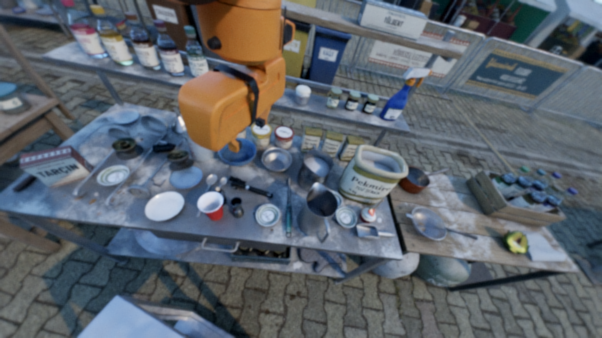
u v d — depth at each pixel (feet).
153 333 1.630
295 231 2.442
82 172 2.313
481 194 3.484
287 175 3.009
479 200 3.497
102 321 1.619
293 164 3.185
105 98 7.016
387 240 2.610
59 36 9.072
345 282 4.548
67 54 2.330
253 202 2.594
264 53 0.684
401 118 2.904
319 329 3.901
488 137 10.728
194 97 0.654
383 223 2.773
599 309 5.306
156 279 3.936
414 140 9.157
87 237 4.176
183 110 0.683
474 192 3.618
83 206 2.176
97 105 6.721
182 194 2.481
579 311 5.188
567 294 5.458
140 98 7.374
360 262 4.925
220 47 0.639
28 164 1.972
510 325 4.642
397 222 2.922
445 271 4.180
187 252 3.712
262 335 3.684
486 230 3.139
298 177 2.901
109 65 2.348
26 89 6.566
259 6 0.576
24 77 6.926
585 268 6.103
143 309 1.807
